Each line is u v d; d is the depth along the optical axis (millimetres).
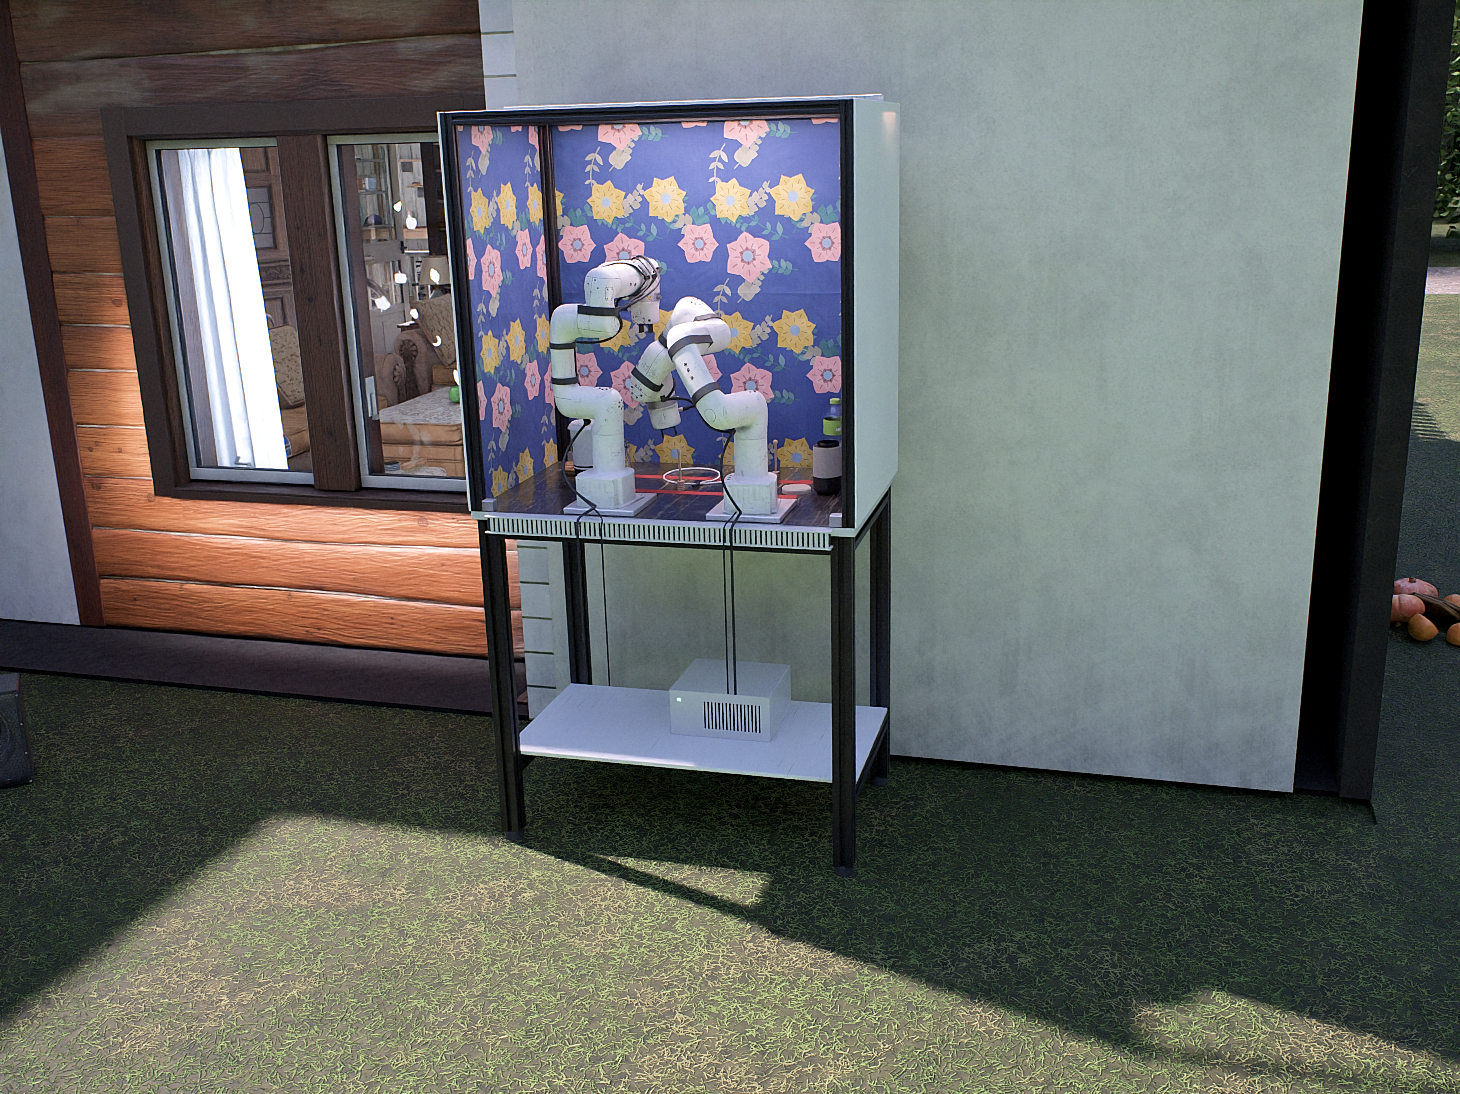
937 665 4112
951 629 4070
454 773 4187
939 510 3985
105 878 3631
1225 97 3497
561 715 3968
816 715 3922
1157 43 3507
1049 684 4033
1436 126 3387
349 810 3970
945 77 3668
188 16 4762
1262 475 3715
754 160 3705
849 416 3215
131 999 3108
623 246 3860
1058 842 3688
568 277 3925
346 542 5155
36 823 3942
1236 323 3632
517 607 5028
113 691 4971
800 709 3966
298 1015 3034
